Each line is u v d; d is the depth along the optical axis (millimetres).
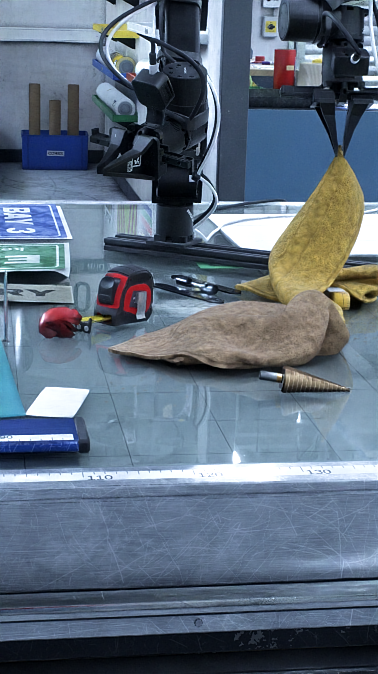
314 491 1180
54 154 9782
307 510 1182
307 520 1185
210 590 1153
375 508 1192
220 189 5272
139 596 1141
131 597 1139
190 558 1177
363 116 5698
